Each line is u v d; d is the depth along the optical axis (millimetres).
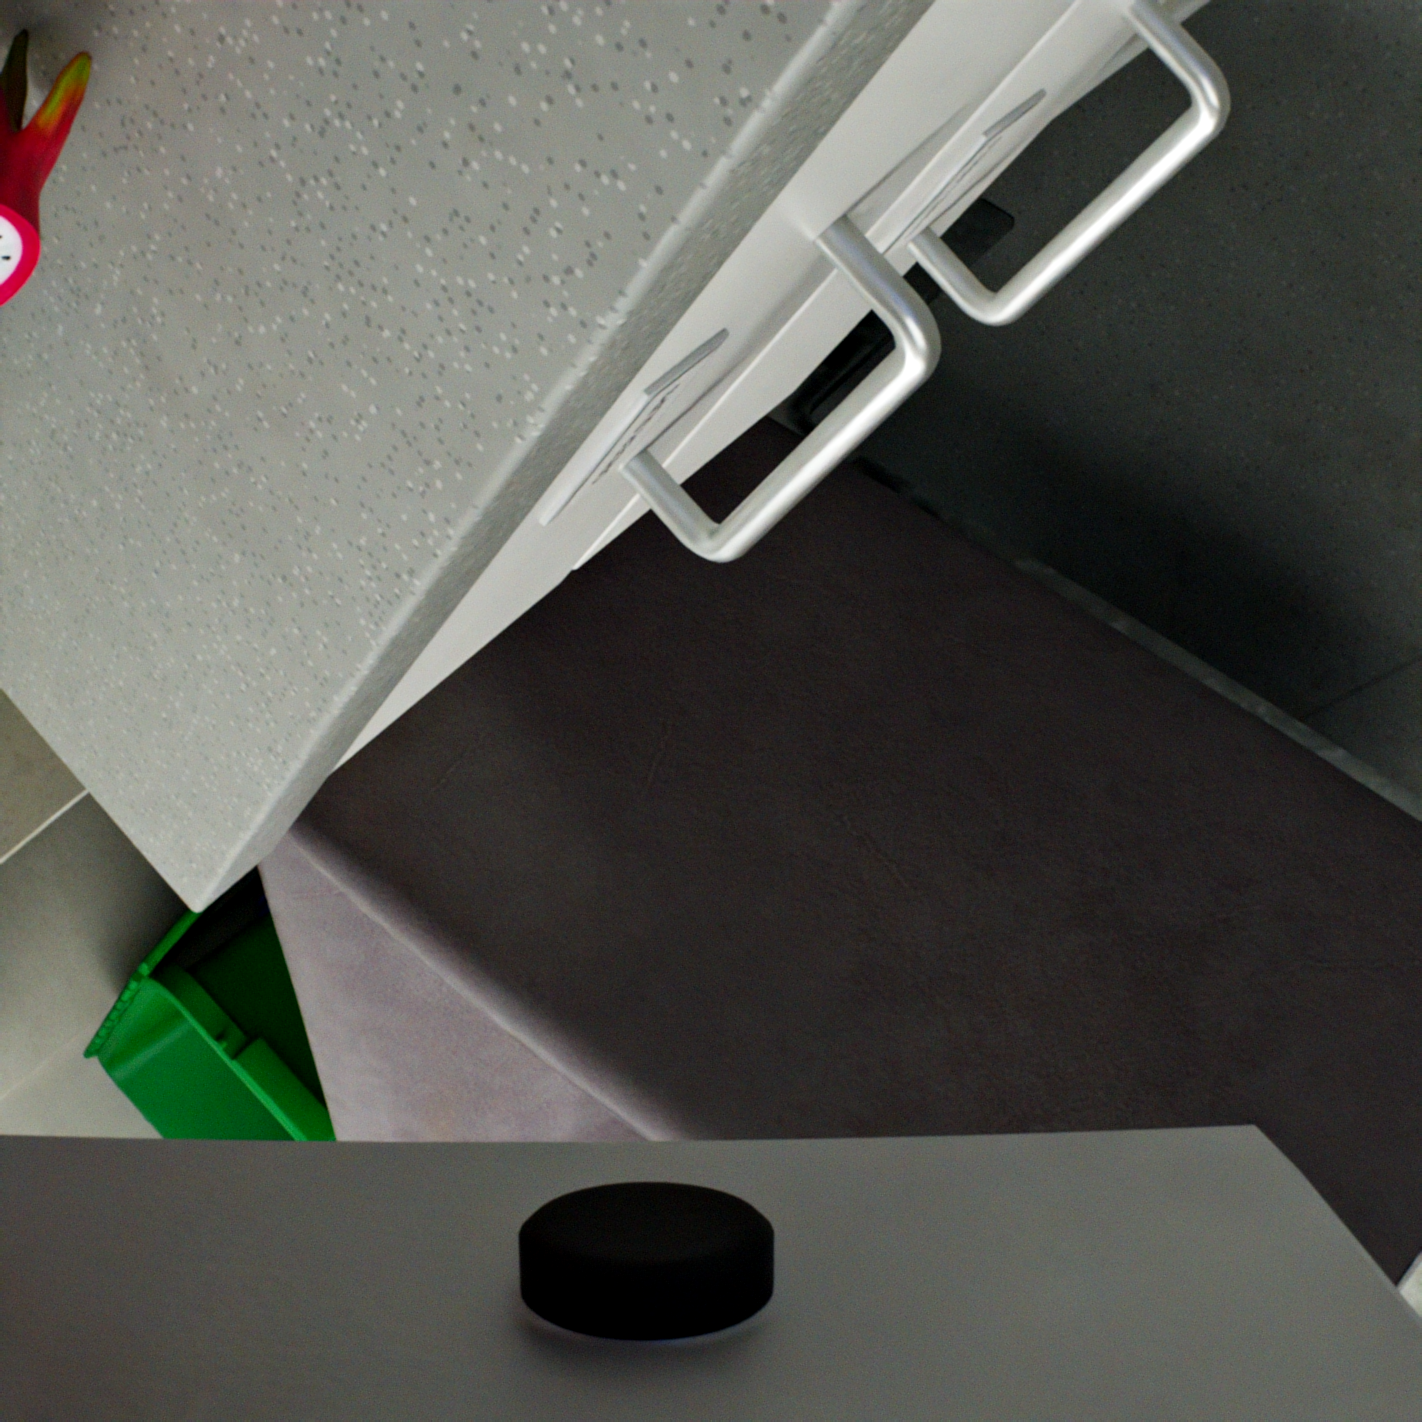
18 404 558
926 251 644
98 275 476
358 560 473
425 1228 55
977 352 1703
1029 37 443
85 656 649
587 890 1197
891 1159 60
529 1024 1161
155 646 599
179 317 460
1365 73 1282
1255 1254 52
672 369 481
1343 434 1488
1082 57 554
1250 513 1603
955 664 1294
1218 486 1610
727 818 1224
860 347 1489
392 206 375
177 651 589
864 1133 1108
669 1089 1127
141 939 2852
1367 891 1197
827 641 1303
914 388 488
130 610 595
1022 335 1655
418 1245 54
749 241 403
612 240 338
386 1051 1433
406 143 360
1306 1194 56
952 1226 55
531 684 1281
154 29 392
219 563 529
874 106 373
